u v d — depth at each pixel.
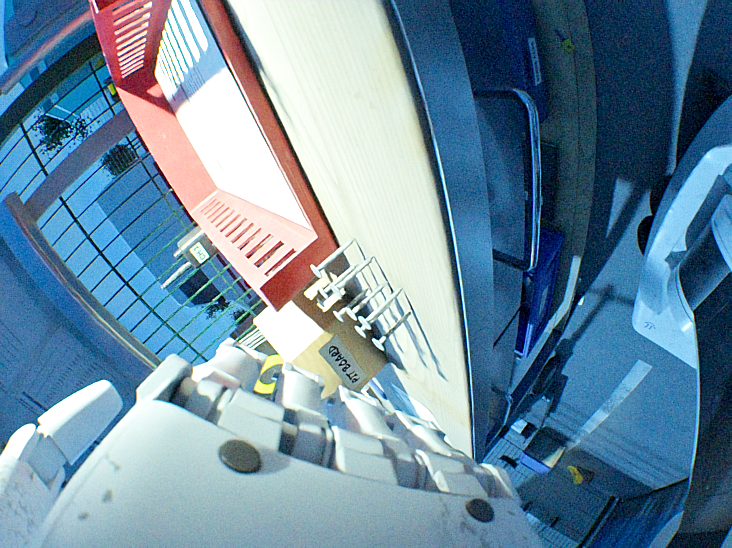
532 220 0.205
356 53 0.088
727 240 0.181
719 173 0.202
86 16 0.183
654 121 0.428
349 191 0.160
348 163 0.142
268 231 0.293
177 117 0.347
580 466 1.818
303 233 0.258
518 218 0.276
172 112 0.354
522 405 1.282
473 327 0.183
